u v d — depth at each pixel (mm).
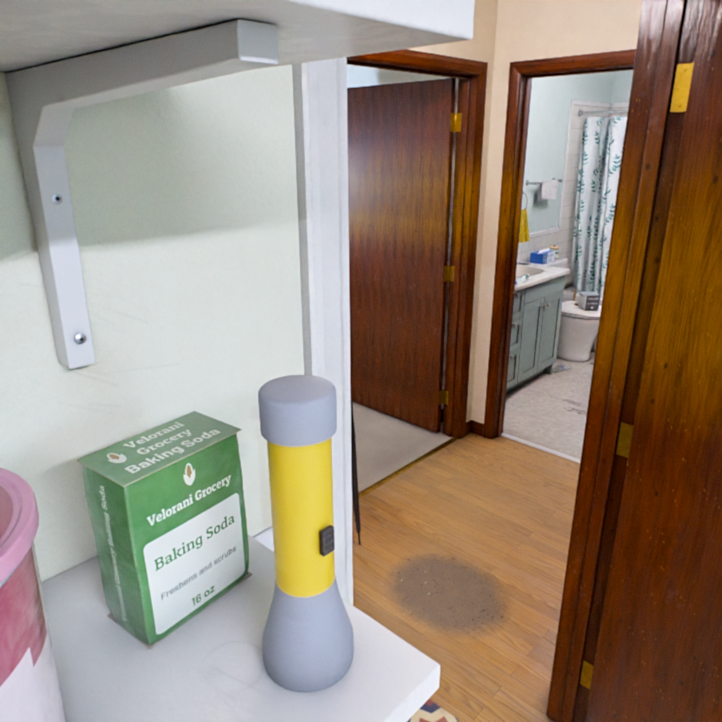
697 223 1226
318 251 547
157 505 360
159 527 365
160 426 408
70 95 300
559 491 3138
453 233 3346
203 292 485
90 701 344
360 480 3252
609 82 5433
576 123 5149
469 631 2241
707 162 1187
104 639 387
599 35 2712
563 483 3212
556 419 3955
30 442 412
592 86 5209
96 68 276
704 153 1187
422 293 3548
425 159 3297
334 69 518
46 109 329
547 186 4848
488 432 3688
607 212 5144
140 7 188
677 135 1250
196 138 450
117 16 201
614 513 1566
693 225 1232
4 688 244
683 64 1211
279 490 318
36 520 263
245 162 486
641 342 1408
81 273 388
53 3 182
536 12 2876
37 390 407
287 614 342
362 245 3782
